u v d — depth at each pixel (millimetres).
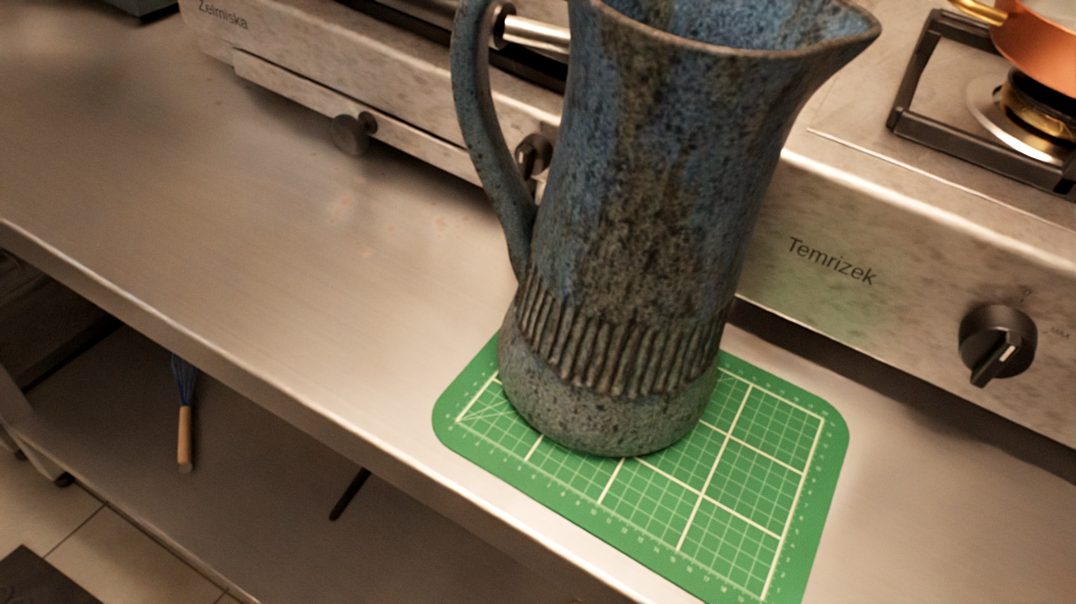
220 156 580
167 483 1090
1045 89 482
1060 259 393
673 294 339
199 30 643
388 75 546
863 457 454
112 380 1204
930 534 421
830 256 451
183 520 1054
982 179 437
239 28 597
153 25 713
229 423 1177
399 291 501
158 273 484
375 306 489
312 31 558
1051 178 429
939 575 403
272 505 1089
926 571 404
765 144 293
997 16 446
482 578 1052
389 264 519
